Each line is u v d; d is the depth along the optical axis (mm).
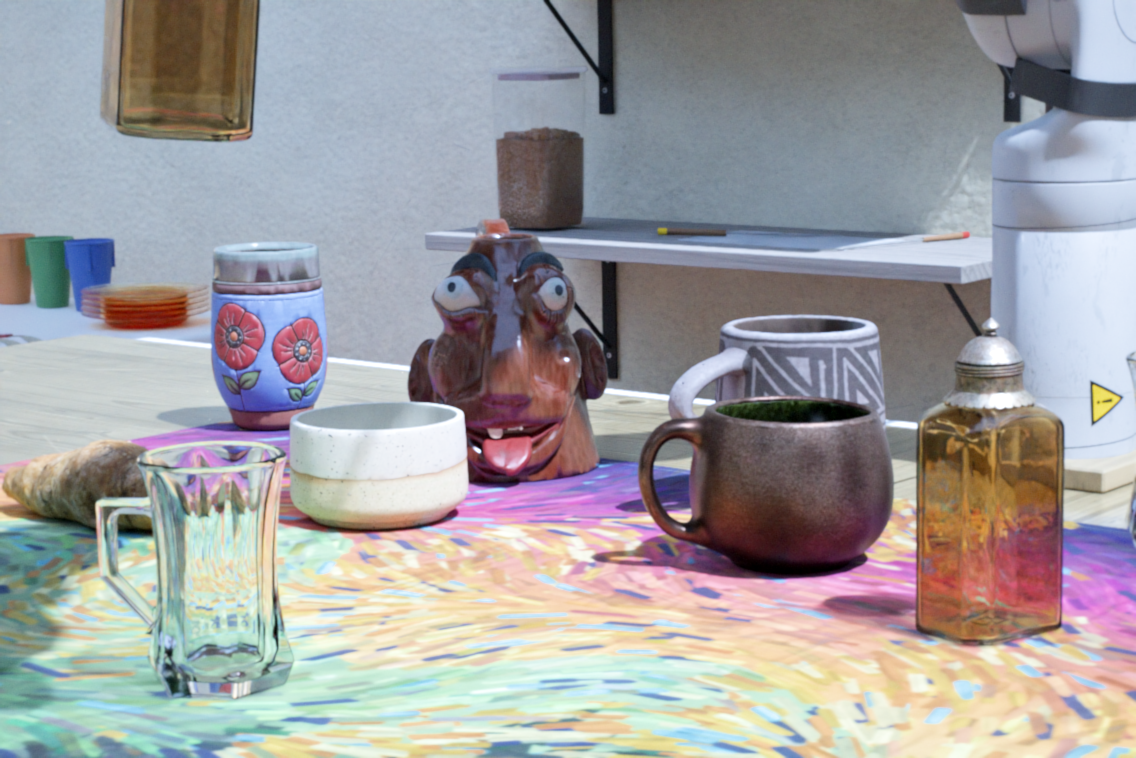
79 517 1403
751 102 3280
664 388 3435
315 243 3816
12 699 1064
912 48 3117
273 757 976
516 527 1393
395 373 1981
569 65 3461
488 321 1510
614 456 1607
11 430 1747
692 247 3029
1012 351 1120
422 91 3638
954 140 3098
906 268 2823
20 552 1351
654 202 3402
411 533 1383
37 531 1405
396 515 1379
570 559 1312
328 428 1456
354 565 1307
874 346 1415
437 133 3631
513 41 3518
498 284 1520
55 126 4159
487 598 1230
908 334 3179
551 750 979
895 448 1617
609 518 1413
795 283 3276
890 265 2836
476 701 1050
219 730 1014
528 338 1516
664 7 3347
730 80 3296
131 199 4065
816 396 1391
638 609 1202
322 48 3751
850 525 1247
